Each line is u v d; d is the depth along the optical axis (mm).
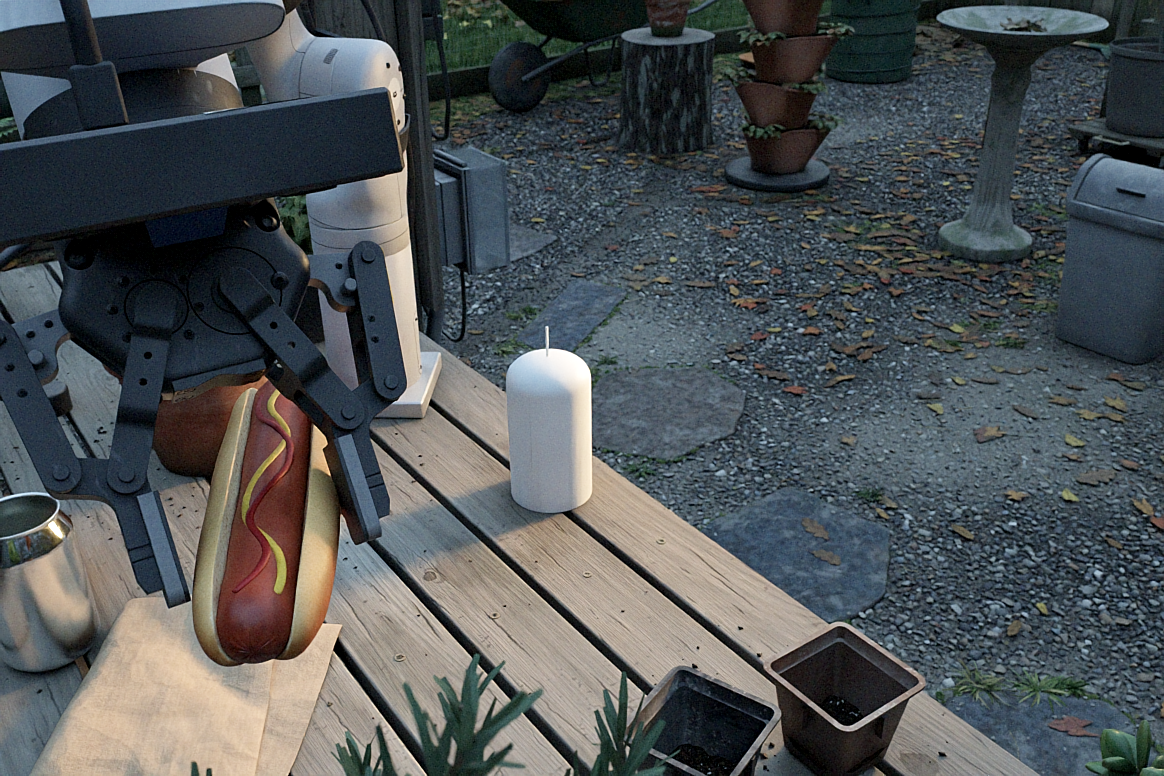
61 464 346
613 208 4142
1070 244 2947
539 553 878
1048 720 1792
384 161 337
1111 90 4566
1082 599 2077
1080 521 2298
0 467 1008
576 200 4230
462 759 151
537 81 5425
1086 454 2531
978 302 3312
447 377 1153
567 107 5569
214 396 935
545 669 759
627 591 833
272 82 934
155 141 305
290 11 872
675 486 2439
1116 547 2218
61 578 736
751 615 807
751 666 773
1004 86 3440
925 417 2695
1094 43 6841
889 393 2809
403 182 1022
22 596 723
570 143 4967
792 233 3882
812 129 4282
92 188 300
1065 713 1805
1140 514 2324
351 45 948
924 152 4729
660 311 3277
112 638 761
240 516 381
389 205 1003
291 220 1167
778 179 4304
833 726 620
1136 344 2900
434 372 1128
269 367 386
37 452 346
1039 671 1898
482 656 774
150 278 371
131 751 678
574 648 778
